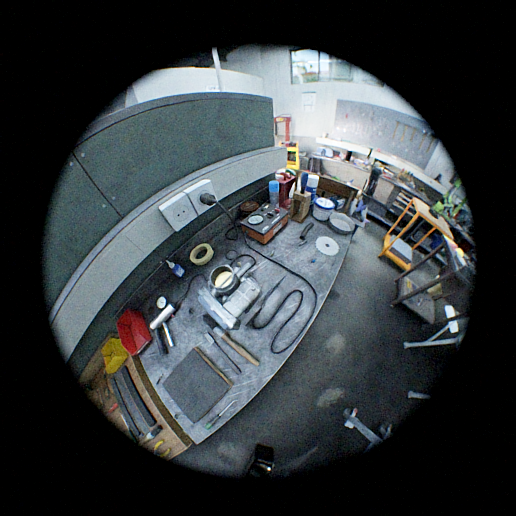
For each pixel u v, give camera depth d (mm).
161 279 467
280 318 369
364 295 1163
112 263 220
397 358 683
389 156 1070
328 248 497
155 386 240
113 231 219
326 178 618
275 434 524
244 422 613
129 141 154
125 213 254
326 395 688
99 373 230
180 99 164
